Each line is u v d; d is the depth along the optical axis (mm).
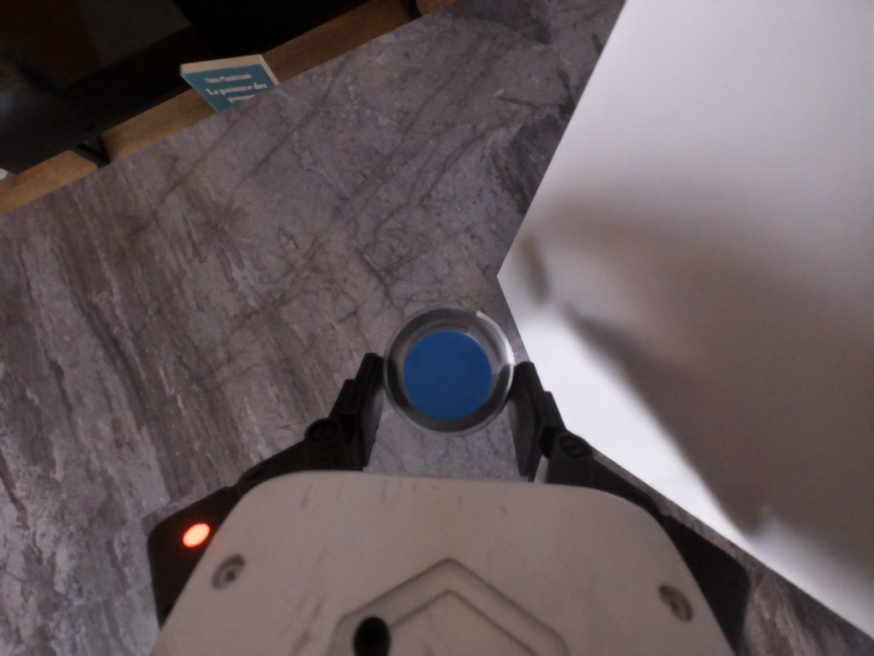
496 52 320
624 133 81
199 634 53
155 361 317
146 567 300
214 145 332
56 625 302
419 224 310
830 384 56
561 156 113
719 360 78
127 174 337
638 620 57
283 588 59
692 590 62
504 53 319
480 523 69
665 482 127
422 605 57
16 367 327
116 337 322
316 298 311
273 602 57
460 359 95
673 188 72
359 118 324
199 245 324
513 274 237
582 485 95
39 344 327
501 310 298
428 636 54
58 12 462
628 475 278
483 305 299
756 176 55
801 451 66
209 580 60
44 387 323
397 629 55
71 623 301
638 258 93
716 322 74
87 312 326
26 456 318
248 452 303
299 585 59
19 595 306
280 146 327
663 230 80
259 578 60
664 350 97
